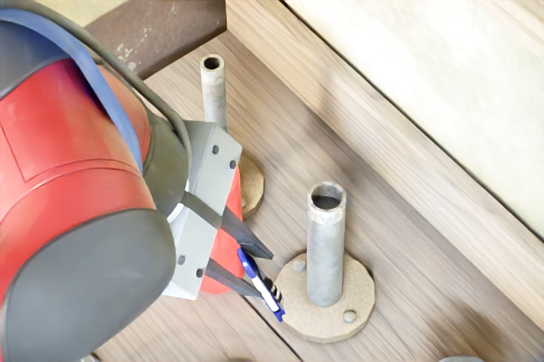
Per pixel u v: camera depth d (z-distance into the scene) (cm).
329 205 122.9
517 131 121.9
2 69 74.7
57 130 73.0
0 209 72.2
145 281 71.0
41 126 73.1
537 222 127.4
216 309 134.5
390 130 136.0
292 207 141.2
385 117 136.3
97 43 83.5
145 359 131.5
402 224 139.8
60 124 73.3
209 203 92.6
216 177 93.0
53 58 75.8
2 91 74.2
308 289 132.3
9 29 76.2
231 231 101.6
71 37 78.4
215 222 93.3
